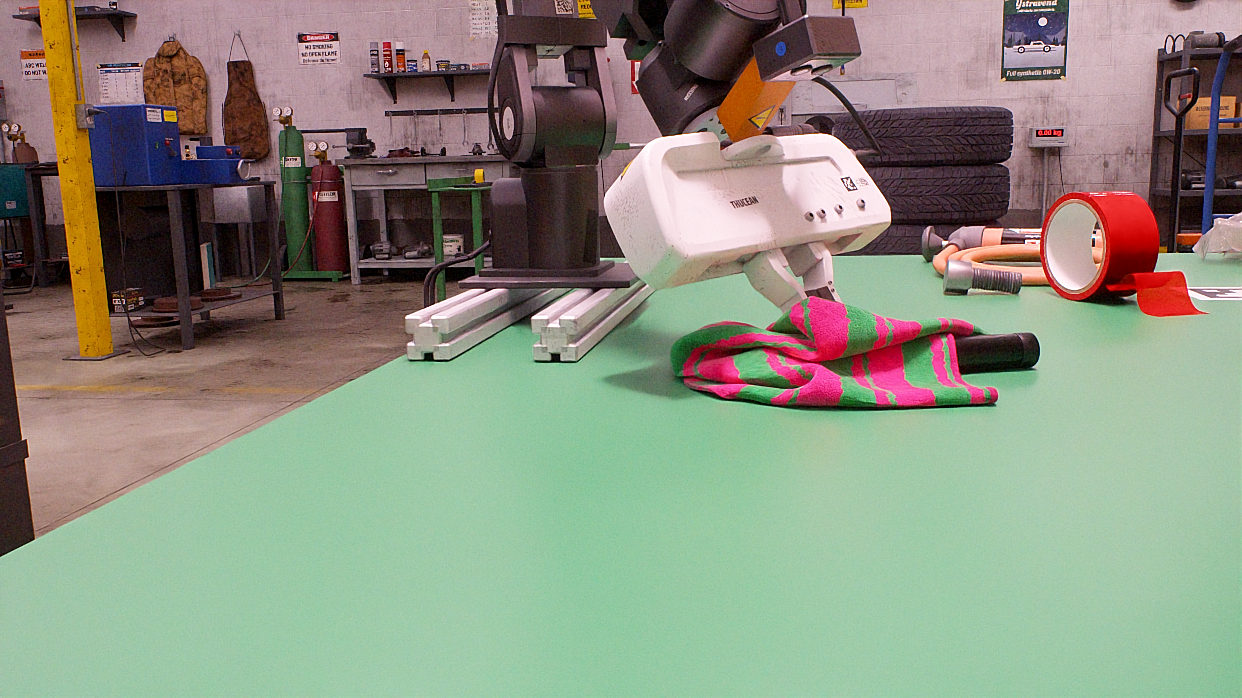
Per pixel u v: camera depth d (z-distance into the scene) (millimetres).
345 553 346
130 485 2821
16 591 321
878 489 398
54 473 2951
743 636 279
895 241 4041
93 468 2991
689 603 300
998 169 4044
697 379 591
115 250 5130
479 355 695
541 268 840
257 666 269
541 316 660
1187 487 391
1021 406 521
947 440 463
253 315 6022
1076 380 576
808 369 535
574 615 294
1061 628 279
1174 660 260
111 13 7885
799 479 413
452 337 695
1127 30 6982
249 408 3691
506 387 594
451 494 405
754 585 312
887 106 6601
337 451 470
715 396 559
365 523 374
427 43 7760
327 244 7721
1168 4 6914
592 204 843
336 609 302
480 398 568
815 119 6631
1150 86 7020
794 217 606
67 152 4606
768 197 603
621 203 569
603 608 298
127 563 342
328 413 542
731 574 321
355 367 4393
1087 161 7167
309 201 8130
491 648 276
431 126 7867
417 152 7742
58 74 4547
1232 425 476
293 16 7888
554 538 355
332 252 7736
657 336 752
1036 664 260
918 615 289
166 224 5086
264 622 295
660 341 731
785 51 559
